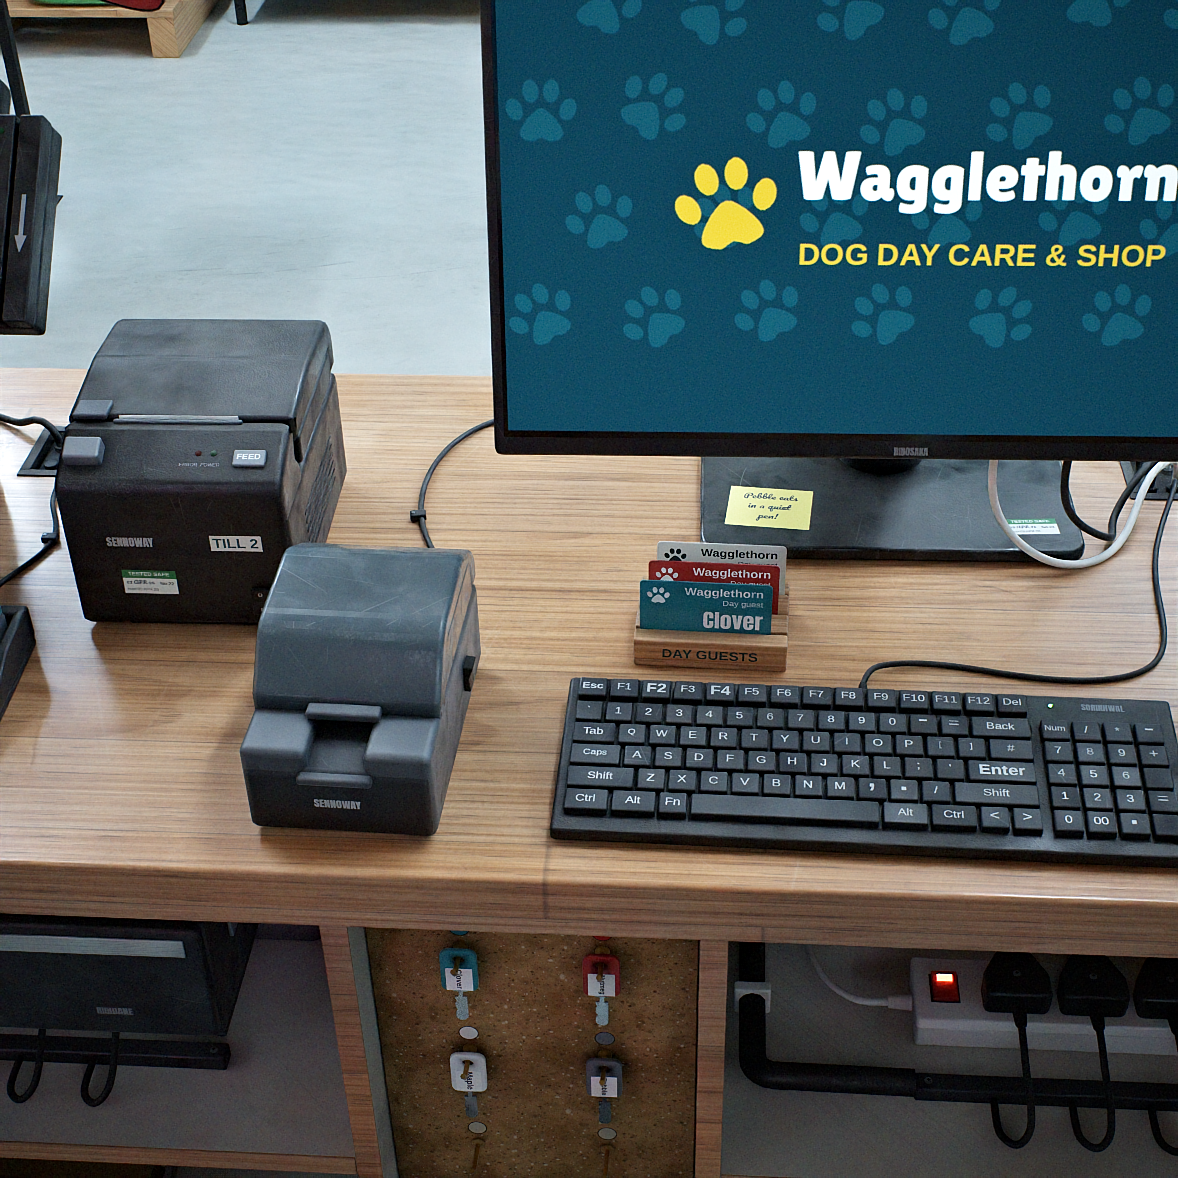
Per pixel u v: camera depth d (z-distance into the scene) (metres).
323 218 3.959
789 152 1.105
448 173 4.136
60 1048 1.374
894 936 1.051
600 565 1.292
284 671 1.066
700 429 1.182
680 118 1.100
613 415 1.181
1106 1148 1.299
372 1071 1.264
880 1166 1.291
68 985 1.127
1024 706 1.123
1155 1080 1.346
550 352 1.166
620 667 1.200
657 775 1.086
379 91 4.545
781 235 1.126
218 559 1.201
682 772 1.088
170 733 1.156
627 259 1.138
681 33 1.080
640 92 1.095
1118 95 1.080
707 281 1.141
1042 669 1.189
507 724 1.156
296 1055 1.381
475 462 1.405
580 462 1.402
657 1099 1.302
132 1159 1.324
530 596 1.264
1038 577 1.270
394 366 3.430
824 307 1.144
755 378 1.165
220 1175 1.851
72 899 1.081
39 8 4.706
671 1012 1.245
